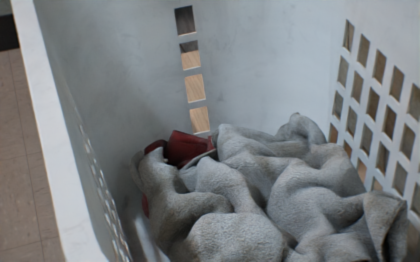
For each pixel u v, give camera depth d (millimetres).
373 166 789
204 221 652
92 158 738
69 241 452
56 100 582
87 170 600
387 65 744
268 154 756
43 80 609
